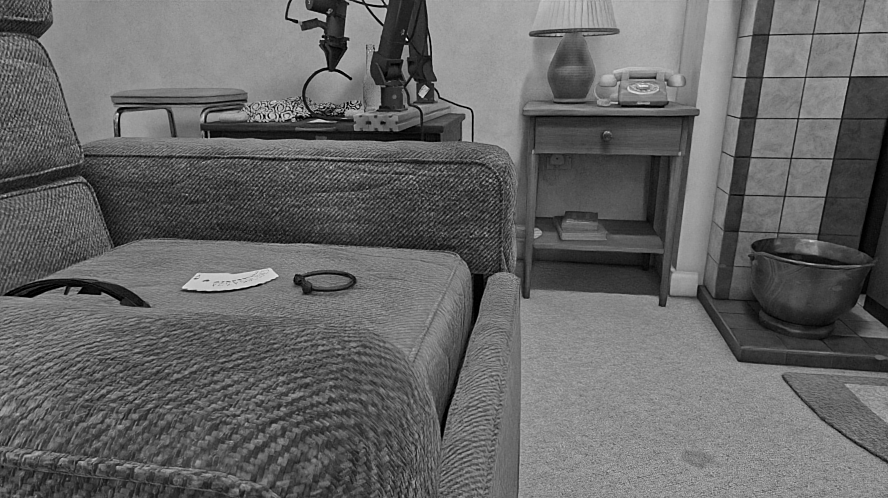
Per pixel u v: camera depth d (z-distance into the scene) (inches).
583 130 65.24
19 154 31.19
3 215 30.22
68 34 90.31
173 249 32.27
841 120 59.88
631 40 76.47
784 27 58.23
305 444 7.98
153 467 7.83
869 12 56.60
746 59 60.26
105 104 92.80
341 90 85.34
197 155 36.40
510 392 23.55
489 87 81.47
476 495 16.11
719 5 63.21
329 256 31.62
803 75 59.20
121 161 37.33
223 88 80.55
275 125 66.52
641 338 62.19
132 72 90.33
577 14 66.39
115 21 88.31
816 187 62.16
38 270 31.66
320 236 35.85
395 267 29.90
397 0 57.14
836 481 40.67
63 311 11.18
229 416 8.22
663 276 69.17
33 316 10.95
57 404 8.56
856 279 54.30
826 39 57.90
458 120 73.61
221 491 7.57
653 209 79.78
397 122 57.91
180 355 9.50
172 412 8.26
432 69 74.52
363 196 34.69
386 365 10.15
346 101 85.70
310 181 35.08
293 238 36.29
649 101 63.73
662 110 62.35
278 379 8.85
